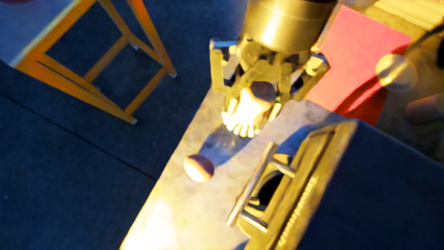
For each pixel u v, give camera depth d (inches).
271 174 20.58
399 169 7.99
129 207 55.22
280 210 9.60
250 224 19.98
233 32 63.26
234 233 21.10
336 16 24.95
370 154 8.07
